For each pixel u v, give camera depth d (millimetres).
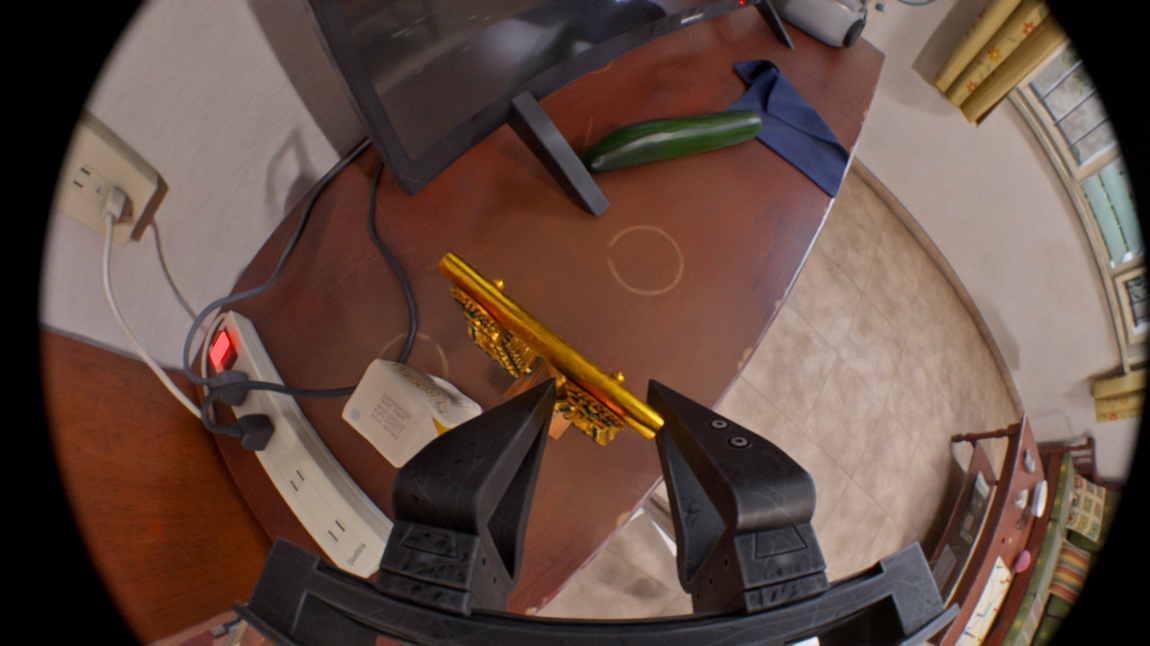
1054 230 447
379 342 243
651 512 607
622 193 289
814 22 399
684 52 363
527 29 169
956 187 850
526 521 97
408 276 258
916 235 1195
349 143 326
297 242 260
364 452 220
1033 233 568
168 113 88
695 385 250
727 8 319
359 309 248
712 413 99
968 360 1061
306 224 266
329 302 248
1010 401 1027
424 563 52
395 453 130
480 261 265
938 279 1160
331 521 173
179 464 148
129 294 120
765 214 296
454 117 187
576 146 301
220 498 181
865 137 1090
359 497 199
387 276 257
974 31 279
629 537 837
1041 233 524
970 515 703
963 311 1133
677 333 260
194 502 141
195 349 247
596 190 270
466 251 266
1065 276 460
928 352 1048
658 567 816
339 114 283
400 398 137
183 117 107
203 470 180
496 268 264
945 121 703
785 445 925
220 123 153
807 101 361
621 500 226
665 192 293
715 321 264
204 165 161
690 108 328
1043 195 437
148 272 141
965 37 326
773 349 1001
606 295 264
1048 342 662
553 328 255
